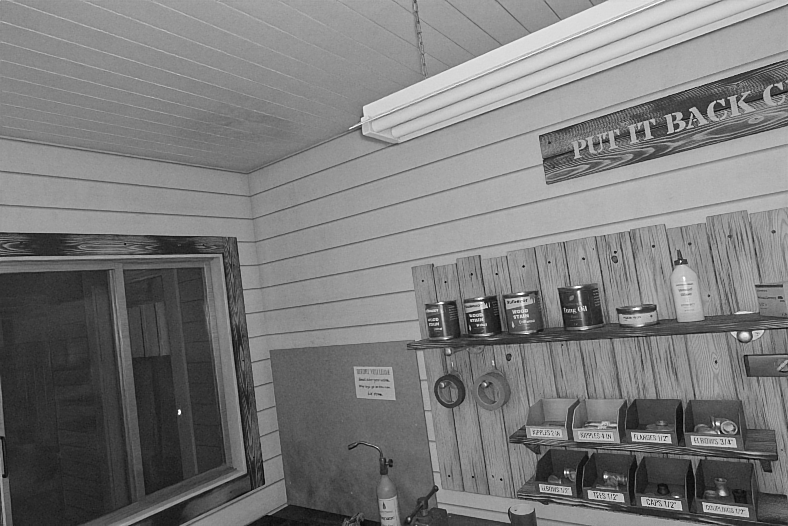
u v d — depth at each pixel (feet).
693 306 4.130
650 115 4.607
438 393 5.795
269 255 7.848
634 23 2.526
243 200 7.971
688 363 4.477
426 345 5.400
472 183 5.749
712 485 4.363
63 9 3.529
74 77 4.464
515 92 3.169
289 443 7.636
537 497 4.734
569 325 4.668
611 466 4.834
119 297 6.394
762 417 4.169
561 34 2.784
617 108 4.821
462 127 5.805
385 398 6.523
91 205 6.114
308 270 7.350
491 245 5.631
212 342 7.465
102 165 6.290
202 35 4.081
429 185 6.089
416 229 6.218
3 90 4.521
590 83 4.961
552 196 5.213
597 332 4.359
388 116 3.443
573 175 5.026
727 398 4.309
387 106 3.499
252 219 8.059
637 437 4.214
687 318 4.152
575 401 4.914
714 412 4.327
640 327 4.217
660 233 4.576
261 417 7.637
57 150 5.900
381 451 6.089
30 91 4.604
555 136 5.123
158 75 4.630
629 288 4.742
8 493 5.207
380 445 6.596
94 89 4.729
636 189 4.743
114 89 4.782
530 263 5.305
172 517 6.279
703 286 4.390
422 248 6.173
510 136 5.465
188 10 3.732
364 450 6.760
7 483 5.212
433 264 6.066
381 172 6.513
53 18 3.612
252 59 4.572
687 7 2.400
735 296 4.256
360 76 5.218
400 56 4.900
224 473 7.186
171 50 4.241
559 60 2.778
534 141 5.309
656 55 4.614
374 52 4.751
